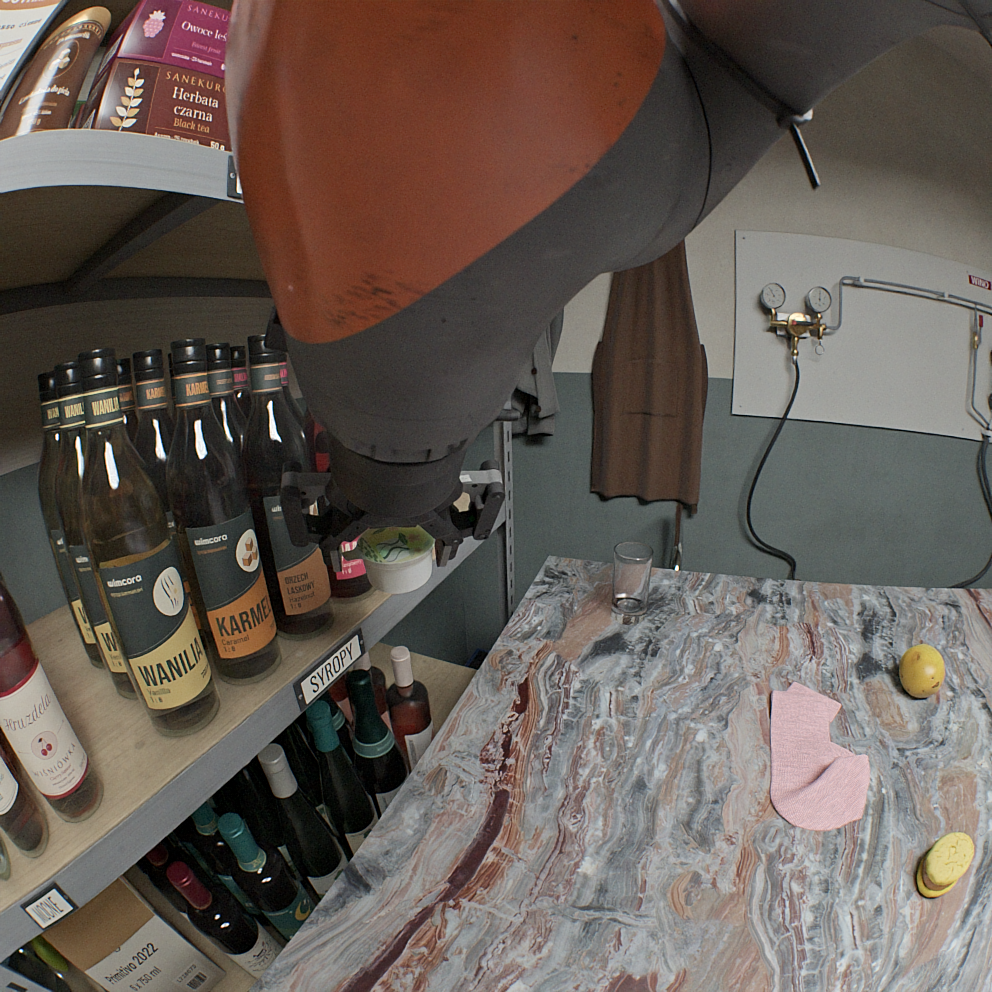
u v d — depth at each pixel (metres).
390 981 0.221
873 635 0.590
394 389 0.141
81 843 0.160
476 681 0.592
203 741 0.299
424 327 0.118
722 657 0.605
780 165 1.013
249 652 0.369
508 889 0.312
